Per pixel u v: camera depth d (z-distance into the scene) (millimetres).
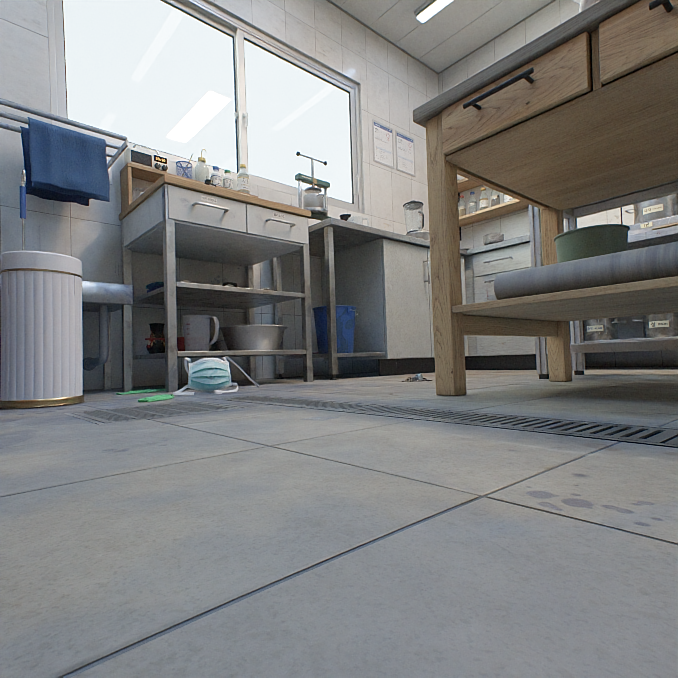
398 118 3718
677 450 488
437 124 1230
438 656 164
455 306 1186
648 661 161
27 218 1995
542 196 1520
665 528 277
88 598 214
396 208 3640
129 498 369
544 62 1004
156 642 178
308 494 359
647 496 336
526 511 308
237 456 513
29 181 1900
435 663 161
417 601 200
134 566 245
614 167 1311
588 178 1383
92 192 1951
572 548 250
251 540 272
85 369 2097
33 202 2013
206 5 2656
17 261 1282
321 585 216
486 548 252
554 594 204
